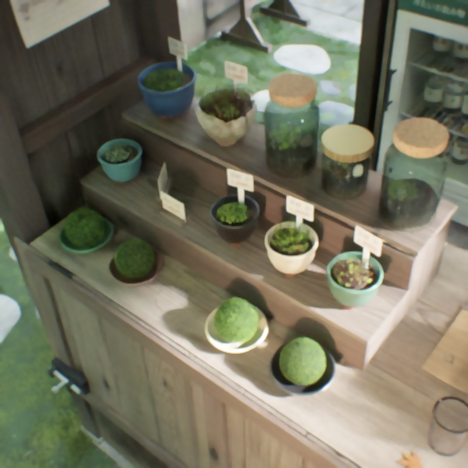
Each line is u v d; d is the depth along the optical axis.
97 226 1.310
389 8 2.222
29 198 1.336
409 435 1.009
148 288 1.254
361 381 1.083
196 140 1.303
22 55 1.243
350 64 3.436
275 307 1.161
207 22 3.650
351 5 3.930
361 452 0.993
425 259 1.122
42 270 1.333
